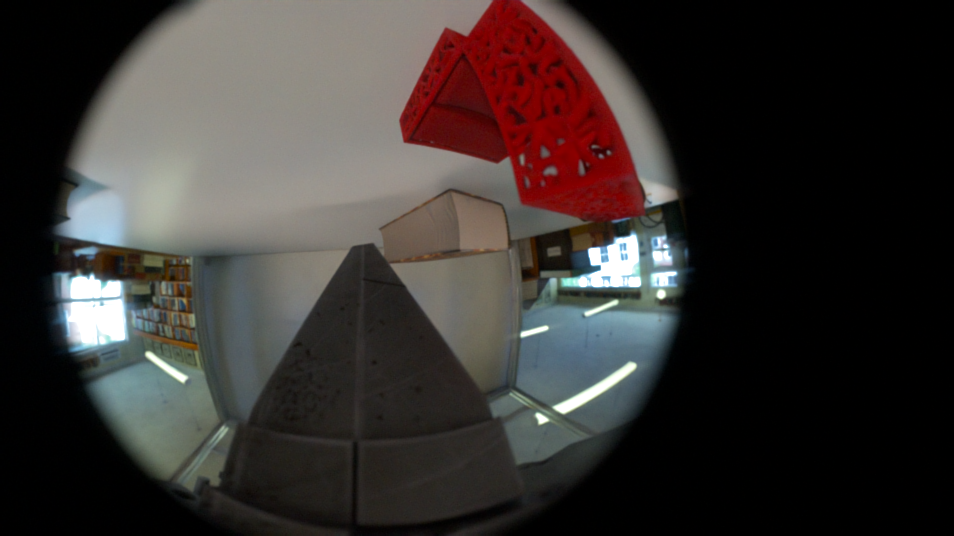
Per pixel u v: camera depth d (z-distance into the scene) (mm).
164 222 182
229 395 532
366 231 393
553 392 1738
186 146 76
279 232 338
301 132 95
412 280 684
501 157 98
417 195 211
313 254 656
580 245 528
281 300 617
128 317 2415
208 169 107
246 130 82
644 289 2134
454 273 705
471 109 64
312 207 227
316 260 655
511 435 1344
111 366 1434
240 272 614
